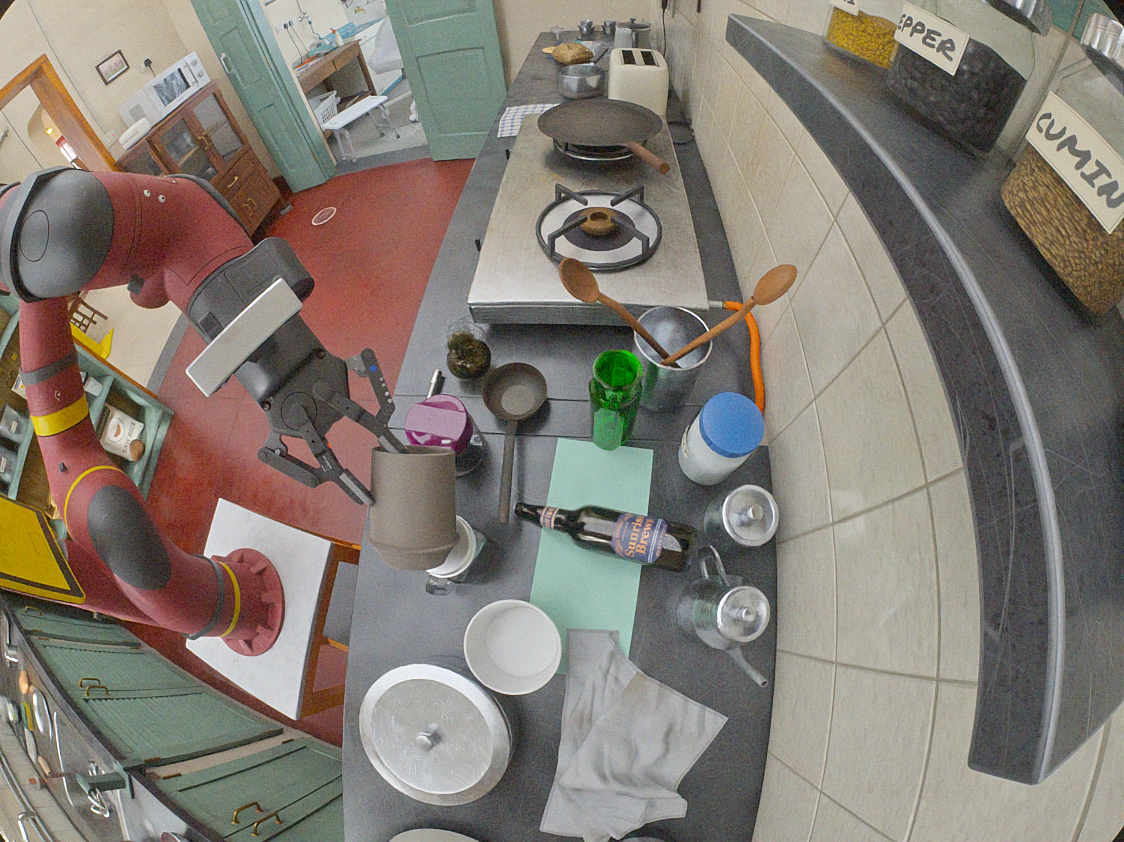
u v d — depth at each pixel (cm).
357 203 223.2
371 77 279.1
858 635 28.2
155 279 19.5
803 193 40.4
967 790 9.4
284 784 66.3
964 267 6.3
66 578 19.4
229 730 81.9
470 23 141.8
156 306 21.5
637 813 35.3
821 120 11.3
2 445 61.4
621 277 59.8
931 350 7.9
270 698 50.2
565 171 73.1
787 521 47.5
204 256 21.3
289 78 167.0
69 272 11.0
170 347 192.1
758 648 45.0
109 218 12.0
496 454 58.7
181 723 69.5
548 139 79.6
